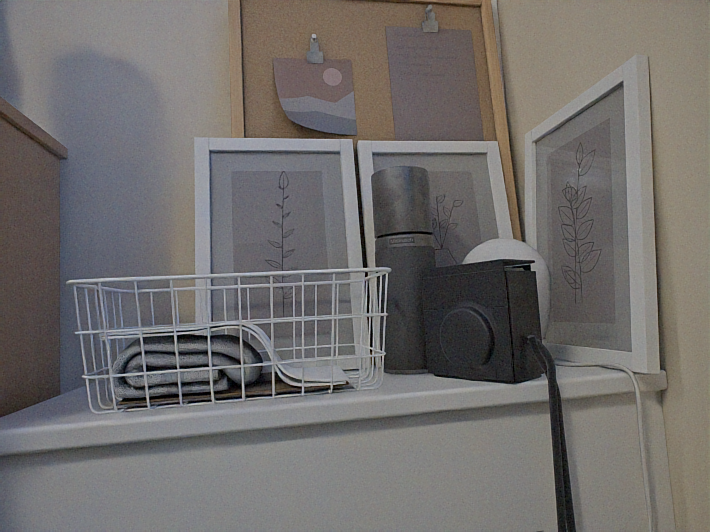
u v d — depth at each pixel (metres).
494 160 0.738
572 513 0.450
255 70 0.717
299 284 0.616
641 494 0.491
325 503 0.435
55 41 0.719
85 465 0.403
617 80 0.528
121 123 0.724
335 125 0.720
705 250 0.447
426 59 0.769
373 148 0.709
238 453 0.426
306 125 0.696
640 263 0.482
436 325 0.530
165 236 0.720
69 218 0.698
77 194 0.703
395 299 0.571
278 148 0.679
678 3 0.465
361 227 0.703
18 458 0.395
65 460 0.401
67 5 0.727
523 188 0.768
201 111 0.747
